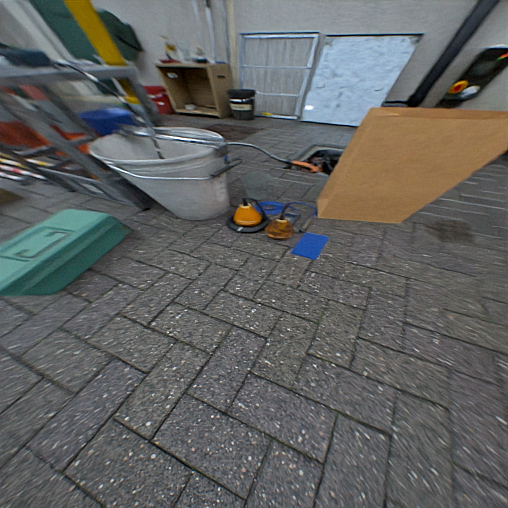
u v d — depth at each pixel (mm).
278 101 1647
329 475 281
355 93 1412
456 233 653
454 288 503
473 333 423
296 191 846
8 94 338
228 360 385
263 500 265
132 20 1533
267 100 1785
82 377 363
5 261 422
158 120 587
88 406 334
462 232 657
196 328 428
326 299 480
